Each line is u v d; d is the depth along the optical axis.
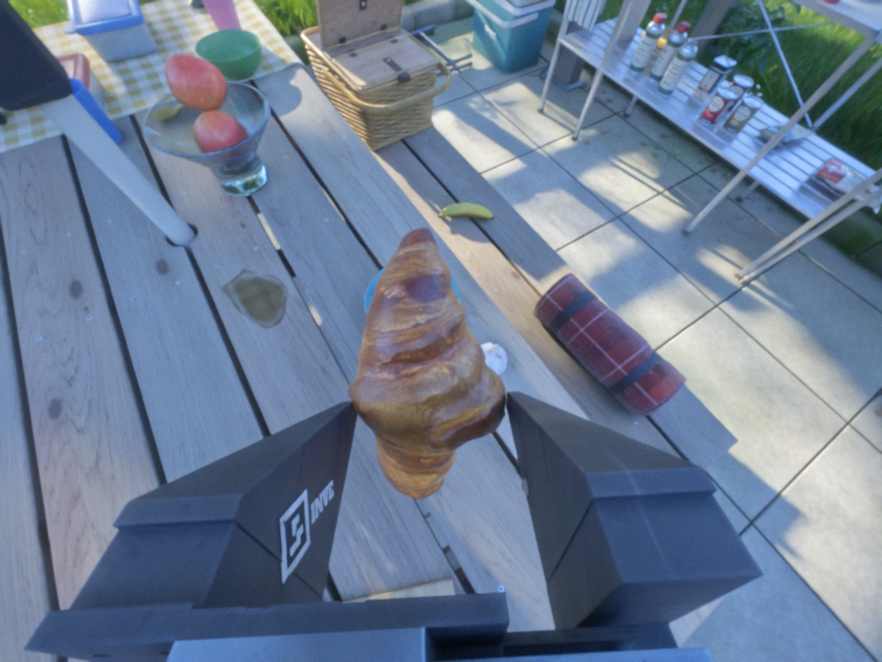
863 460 1.219
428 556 0.418
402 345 0.138
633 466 0.075
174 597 0.062
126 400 0.488
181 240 0.609
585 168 1.833
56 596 0.400
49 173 0.673
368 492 0.447
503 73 2.195
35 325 0.533
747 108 1.334
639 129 1.991
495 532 0.431
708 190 1.788
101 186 0.663
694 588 0.064
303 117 0.771
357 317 0.557
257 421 0.485
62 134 0.736
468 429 0.141
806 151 1.395
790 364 1.372
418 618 0.055
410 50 1.066
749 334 1.430
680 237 1.643
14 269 0.576
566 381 0.837
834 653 0.982
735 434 1.245
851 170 1.253
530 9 1.920
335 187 0.681
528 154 1.867
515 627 0.391
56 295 0.557
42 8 2.128
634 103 1.963
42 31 0.884
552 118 2.011
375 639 0.053
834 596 1.042
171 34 0.900
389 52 1.058
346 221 0.685
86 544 0.413
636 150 1.909
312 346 0.533
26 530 0.417
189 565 0.065
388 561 0.415
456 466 0.464
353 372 0.517
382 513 0.437
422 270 0.144
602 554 0.067
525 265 0.984
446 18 2.438
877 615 1.024
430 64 1.043
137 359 0.515
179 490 0.077
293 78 0.834
